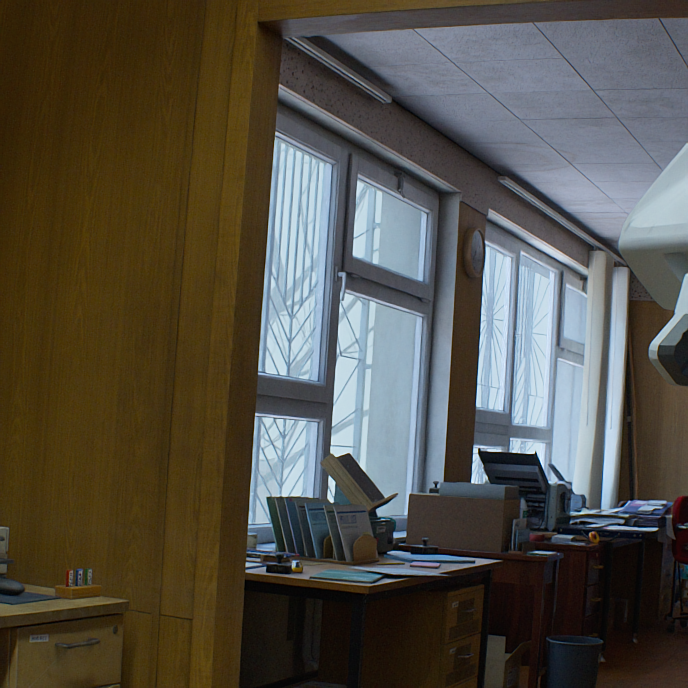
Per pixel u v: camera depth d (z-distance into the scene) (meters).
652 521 8.580
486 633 5.420
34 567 3.420
